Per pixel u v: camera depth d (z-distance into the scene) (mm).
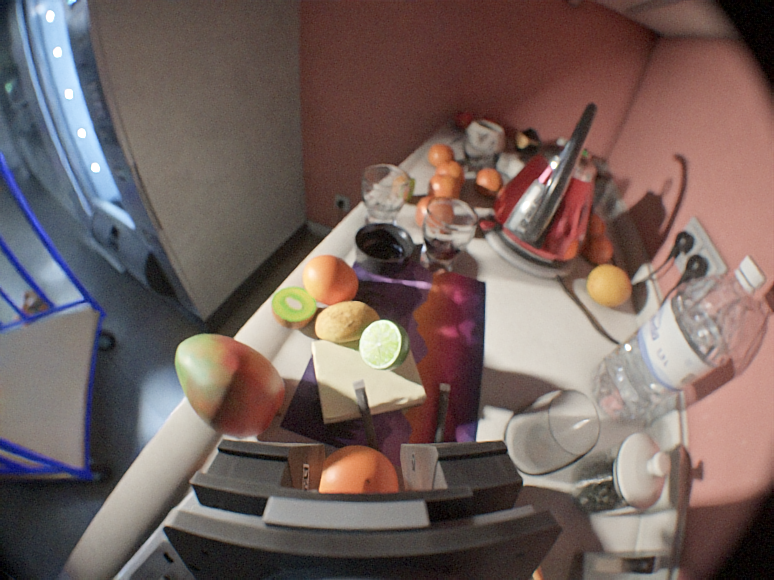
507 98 847
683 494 163
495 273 461
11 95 1179
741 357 160
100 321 1039
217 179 953
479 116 946
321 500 63
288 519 56
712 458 149
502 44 719
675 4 174
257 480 72
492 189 591
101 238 1120
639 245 481
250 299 1475
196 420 278
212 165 902
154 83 557
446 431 294
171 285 1118
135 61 471
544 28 608
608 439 277
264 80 907
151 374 1141
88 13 283
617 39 496
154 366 1169
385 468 222
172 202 815
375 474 212
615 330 397
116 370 1118
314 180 1553
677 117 362
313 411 301
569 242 408
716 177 248
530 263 462
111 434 919
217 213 1028
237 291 1341
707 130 262
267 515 57
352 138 1270
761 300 143
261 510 64
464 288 432
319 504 62
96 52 365
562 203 381
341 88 1110
